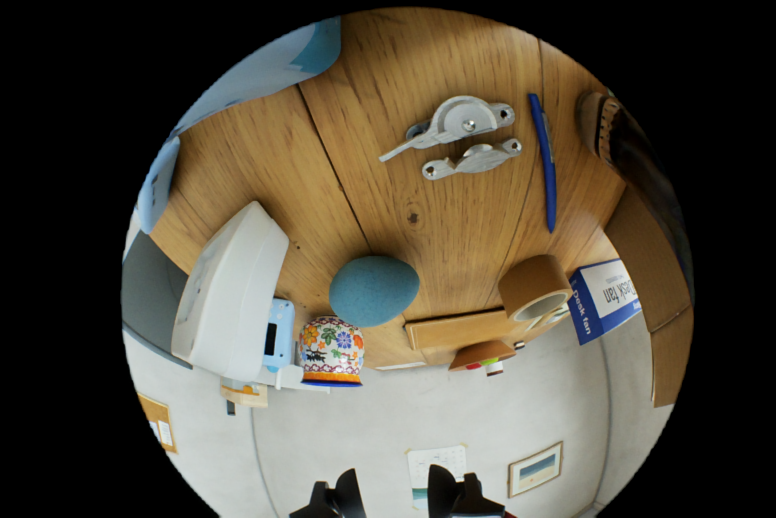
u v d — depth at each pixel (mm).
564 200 108
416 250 163
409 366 839
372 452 756
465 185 107
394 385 924
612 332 634
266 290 89
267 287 90
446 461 681
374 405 886
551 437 597
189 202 54
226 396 646
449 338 414
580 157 65
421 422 811
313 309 243
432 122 59
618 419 375
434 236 150
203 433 351
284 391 974
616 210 94
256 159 62
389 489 626
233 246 64
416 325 310
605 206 98
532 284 175
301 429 843
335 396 932
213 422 494
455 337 414
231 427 634
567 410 643
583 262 196
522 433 668
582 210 113
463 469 639
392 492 614
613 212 101
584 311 204
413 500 572
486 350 521
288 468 689
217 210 78
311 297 214
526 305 181
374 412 868
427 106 59
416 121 67
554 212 112
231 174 61
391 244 154
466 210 127
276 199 94
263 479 596
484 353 513
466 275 207
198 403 440
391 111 61
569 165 76
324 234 133
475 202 120
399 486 634
